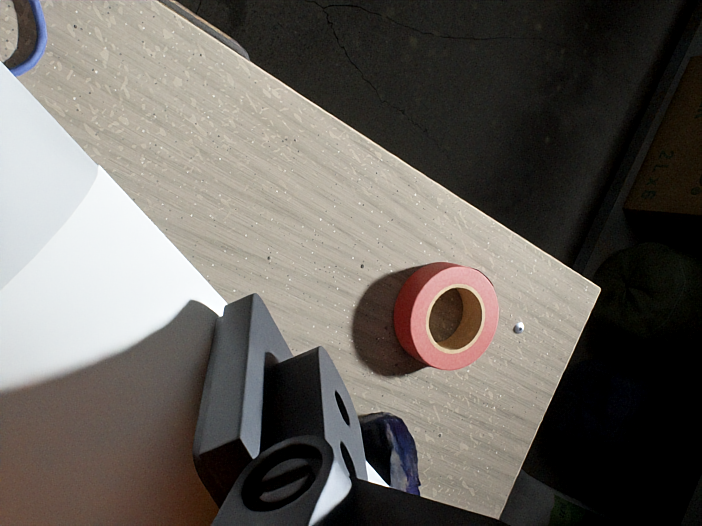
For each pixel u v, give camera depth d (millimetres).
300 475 82
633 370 1426
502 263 465
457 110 1380
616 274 1392
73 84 342
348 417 113
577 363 1408
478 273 434
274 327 123
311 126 396
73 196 105
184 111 366
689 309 1310
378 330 431
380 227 423
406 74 1323
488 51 1394
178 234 372
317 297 411
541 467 1451
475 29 1375
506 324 472
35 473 96
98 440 100
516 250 468
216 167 376
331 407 104
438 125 1366
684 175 1371
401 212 428
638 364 1533
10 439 94
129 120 355
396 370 440
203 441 88
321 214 405
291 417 100
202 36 365
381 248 425
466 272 430
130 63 352
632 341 1359
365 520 78
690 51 1483
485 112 1408
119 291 104
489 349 469
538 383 491
